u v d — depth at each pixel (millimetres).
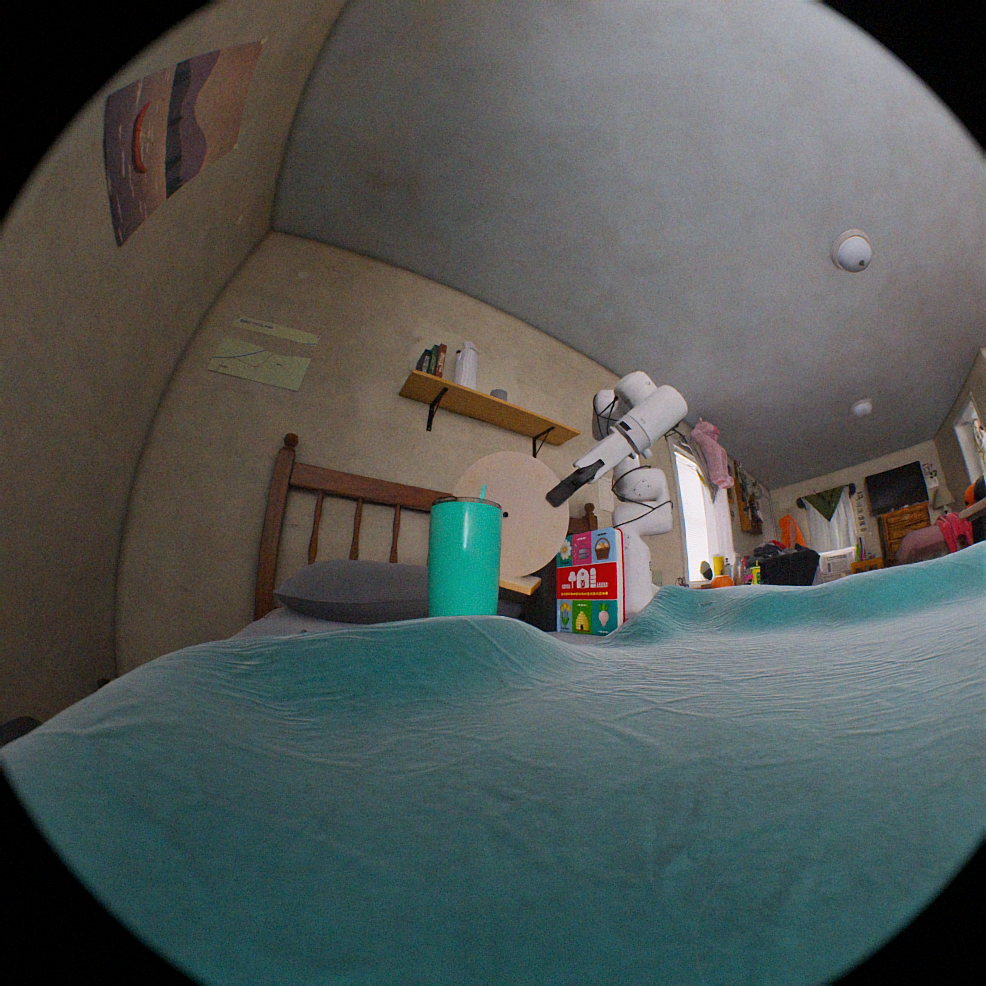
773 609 346
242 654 123
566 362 2088
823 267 1068
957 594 119
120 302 318
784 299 1409
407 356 1401
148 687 57
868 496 3374
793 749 70
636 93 547
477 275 1583
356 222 1158
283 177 790
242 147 406
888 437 2629
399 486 1181
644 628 419
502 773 94
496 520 381
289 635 162
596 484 1942
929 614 138
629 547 842
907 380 1588
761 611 358
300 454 1044
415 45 347
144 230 266
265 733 80
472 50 404
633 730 127
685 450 2837
